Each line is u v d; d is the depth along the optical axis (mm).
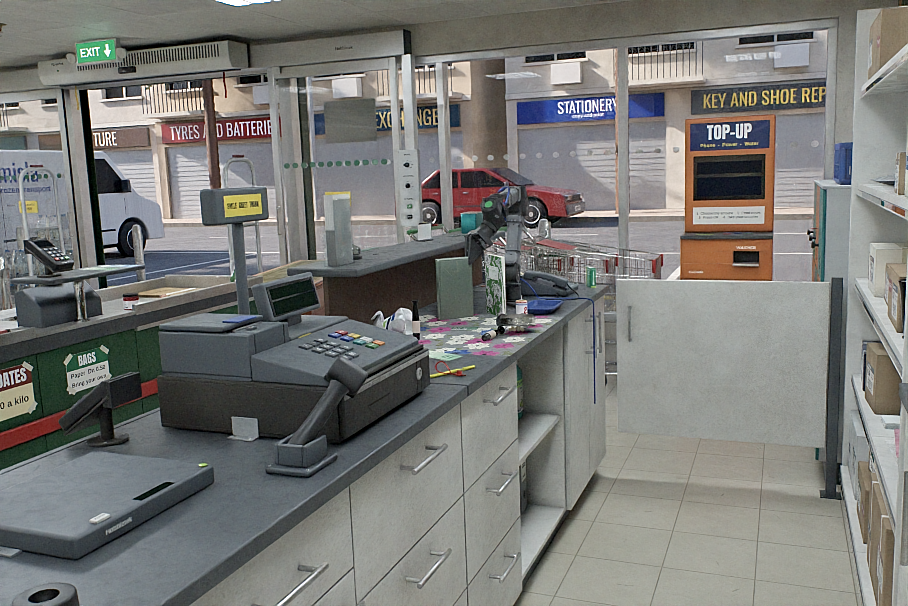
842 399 3429
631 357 3592
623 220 5337
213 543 1167
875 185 2970
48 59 6596
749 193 4815
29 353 2860
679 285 3472
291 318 1878
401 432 1639
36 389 2904
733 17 4879
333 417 1563
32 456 2894
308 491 1347
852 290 3224
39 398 2917
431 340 2515
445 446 1792
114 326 3222
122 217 15259
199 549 1150
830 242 3355
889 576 2133
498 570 2290
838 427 3451
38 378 2915
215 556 1126
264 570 1242
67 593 957
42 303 3015
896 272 2242
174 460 1418
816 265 3837
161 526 1231
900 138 3086
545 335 2621
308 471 1406
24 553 1157
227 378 1643
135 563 1114
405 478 1705
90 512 1206
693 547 2976
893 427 2582
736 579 2737
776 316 3351
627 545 3011
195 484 1350
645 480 3624
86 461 1430
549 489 3086
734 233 4797
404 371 1799
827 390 3445
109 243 14984
